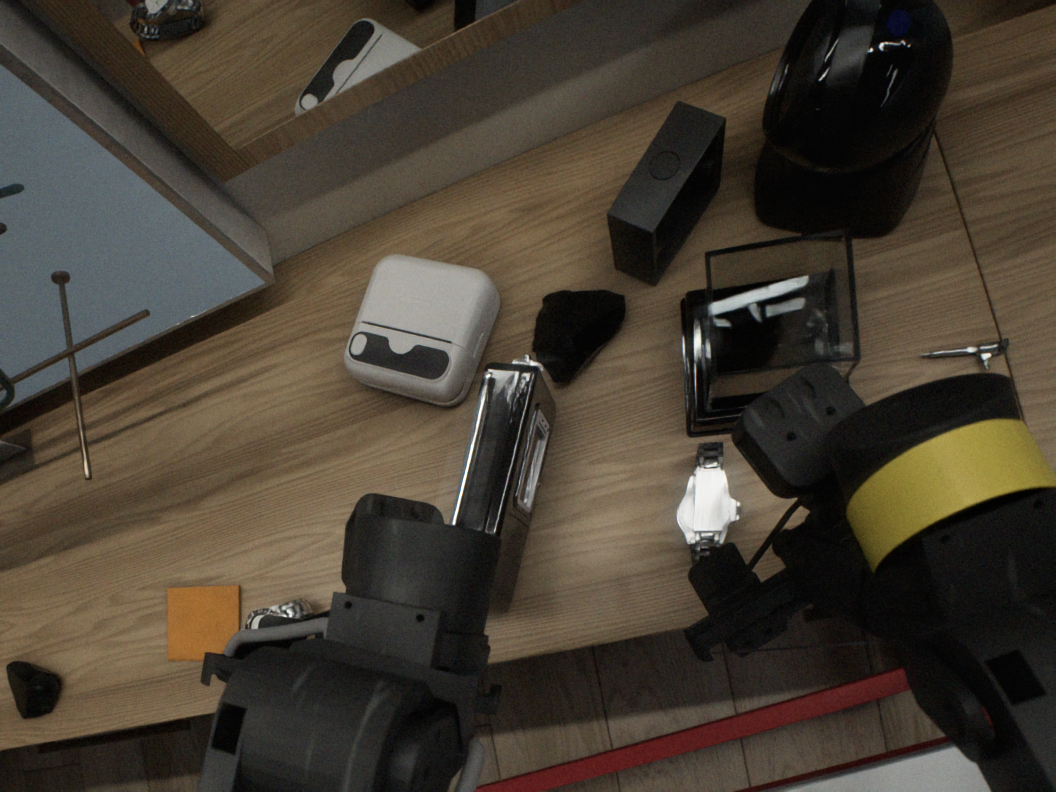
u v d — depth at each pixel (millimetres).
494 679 1349
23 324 633
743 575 385
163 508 761
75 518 816
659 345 547
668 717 1216
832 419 313
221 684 731
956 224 456
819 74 378
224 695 252
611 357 563
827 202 462
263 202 605
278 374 697
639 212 473
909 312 472
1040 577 236
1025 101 433
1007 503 232
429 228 628
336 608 296
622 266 546
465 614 294
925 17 352
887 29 354
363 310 604
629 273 551
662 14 463
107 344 695
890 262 476
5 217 496
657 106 541
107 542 795
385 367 595
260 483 708
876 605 301
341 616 295
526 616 597
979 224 450
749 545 522
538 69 501
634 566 559
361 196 618
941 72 363
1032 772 203
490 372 497
